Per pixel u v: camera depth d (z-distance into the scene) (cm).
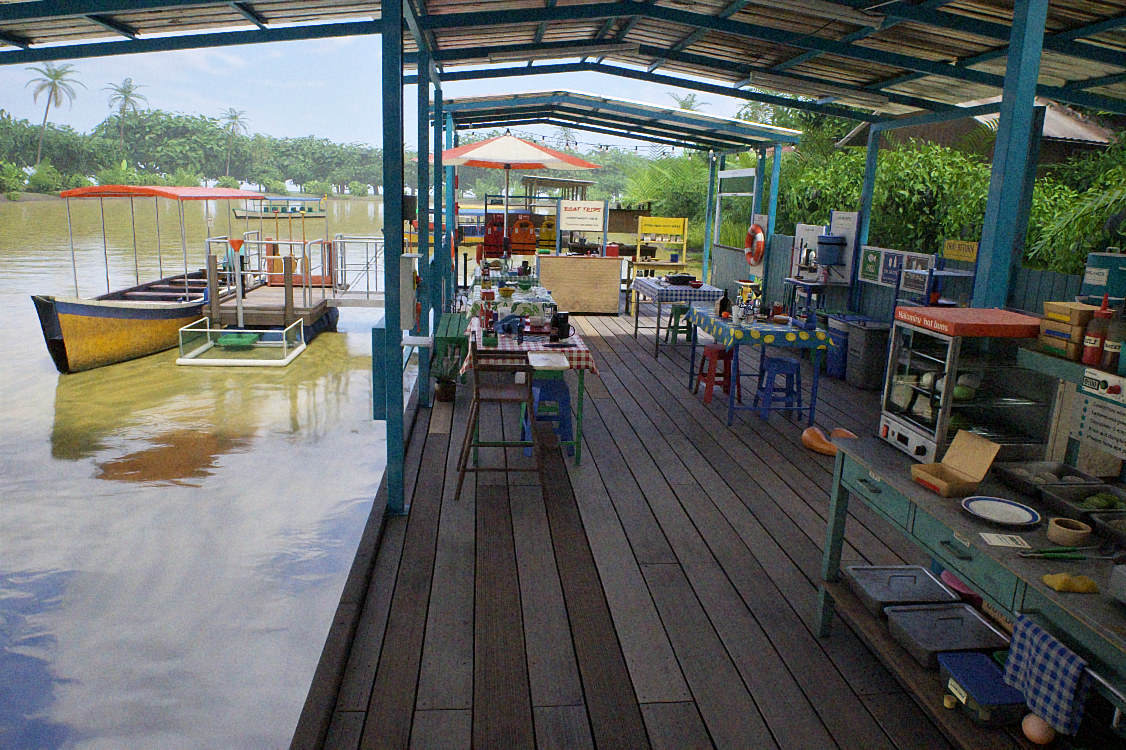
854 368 717.9
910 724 248.7
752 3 500.0
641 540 379.5
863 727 246.6
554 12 514.7
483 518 399.1
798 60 616.7
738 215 3068.1
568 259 1073.1
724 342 578.5
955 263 657.8
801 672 275.5
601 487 447.9
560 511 411.7
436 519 395.4
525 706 252.0
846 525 405.5
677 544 376.6
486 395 418.0
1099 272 460.3
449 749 231.1
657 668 275.3
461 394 643.7
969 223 1497.2
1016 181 281.6
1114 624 159.7
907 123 729.6
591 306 1091.3
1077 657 160.6
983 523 210.7
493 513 405.3
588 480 458.2
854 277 829.6
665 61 699.4
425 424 556.9
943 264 664.5
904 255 723.9
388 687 259.1
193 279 1367.3
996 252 287.1
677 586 335.2
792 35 532.8
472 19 510.7
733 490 450.4
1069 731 162.4
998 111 598.9
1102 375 205.6
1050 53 496.9
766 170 2659.7
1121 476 481.5
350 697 253.1
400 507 399.7
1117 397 200.5
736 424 585.5
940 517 216.7
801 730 244.6
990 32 440.4
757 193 1125.8
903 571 286.4
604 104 1019.0
